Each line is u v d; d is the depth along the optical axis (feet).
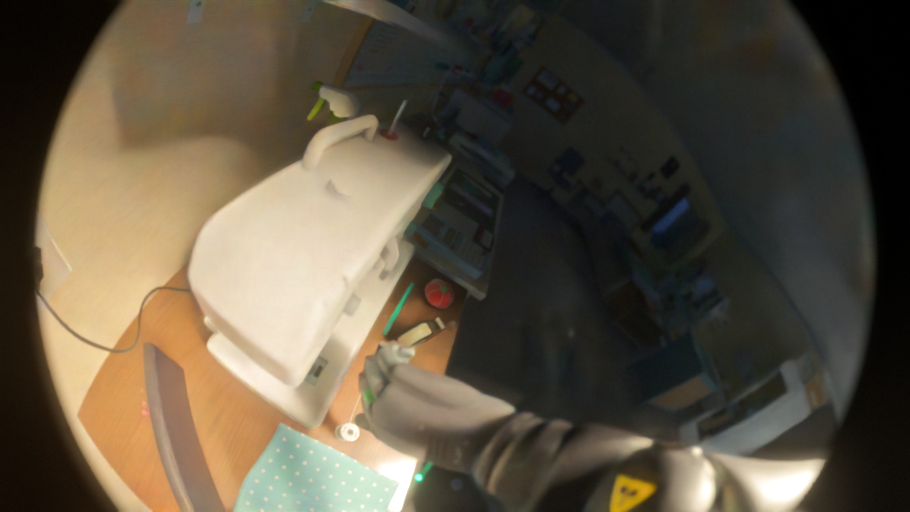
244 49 0.568
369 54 1.353
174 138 0.509
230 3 0.327
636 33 5.123
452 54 2.736
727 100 3.641
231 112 0.754
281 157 1.403
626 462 0.260
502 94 9.003
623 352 8.232
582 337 7.170
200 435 0.504
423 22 0.725
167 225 0.674
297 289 0.397
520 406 4.419
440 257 2.064
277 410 0.815
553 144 12.686
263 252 0.390
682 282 13.839
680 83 5.563
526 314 6.340
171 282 0.754
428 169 0.924
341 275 0.471
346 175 0.651
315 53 0.994
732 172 6.483
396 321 1.488
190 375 0.624
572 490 0.265
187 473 0.276
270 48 0.695
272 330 0.376
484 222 2.798
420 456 0.453
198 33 0.309
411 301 1.643
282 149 1.358
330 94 1.064
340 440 0.893
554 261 9.260
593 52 8.969
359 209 0.601
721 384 6.849
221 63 0.513
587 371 6.256
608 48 8.182
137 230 0.481
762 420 3.468
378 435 0.512
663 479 0.178
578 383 5.736
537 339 5.959
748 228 7.881
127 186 0.356
